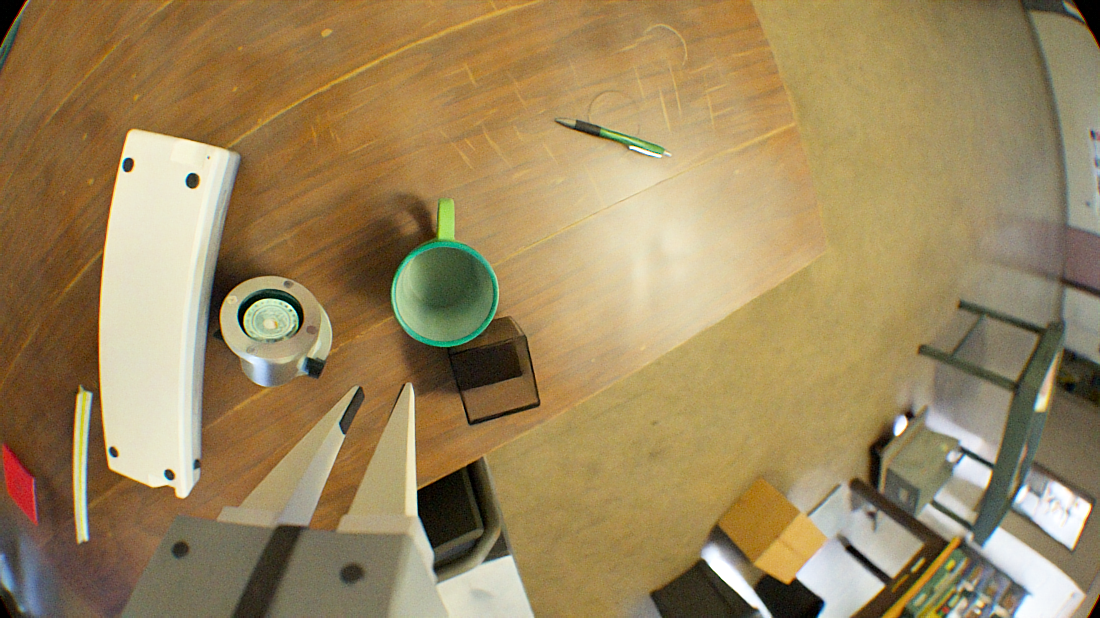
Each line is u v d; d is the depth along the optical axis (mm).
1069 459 2965
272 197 380
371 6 352
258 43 328
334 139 383
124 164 246
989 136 1875
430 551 130
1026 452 1756
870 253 1683
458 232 444
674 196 499
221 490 438
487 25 390
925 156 1669
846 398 1893
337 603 82
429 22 374
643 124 464
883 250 1709
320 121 373
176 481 330
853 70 1410
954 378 2332
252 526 101
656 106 462
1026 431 1315
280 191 381
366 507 130
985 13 1653
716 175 506
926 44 1507
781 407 1748
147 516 411
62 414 339
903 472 1911
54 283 305
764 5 1234
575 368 523
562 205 466
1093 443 2659
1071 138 2340
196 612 71
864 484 2070
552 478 1505
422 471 506
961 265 2011
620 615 1868
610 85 442
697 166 496
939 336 2092
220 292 386
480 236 451
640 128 465
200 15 293
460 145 420
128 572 414
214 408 413
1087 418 3040
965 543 3994
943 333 2104
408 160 410
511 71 411
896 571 3141
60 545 357
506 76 411
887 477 2040
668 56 449
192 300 308
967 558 3836
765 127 507
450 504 562
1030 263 2582
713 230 525
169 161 263
